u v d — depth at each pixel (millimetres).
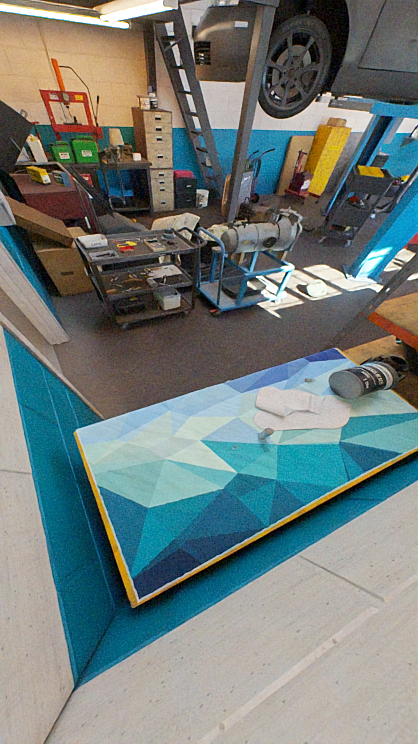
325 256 3562
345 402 716
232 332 2369
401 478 566
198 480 557
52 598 358
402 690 158
